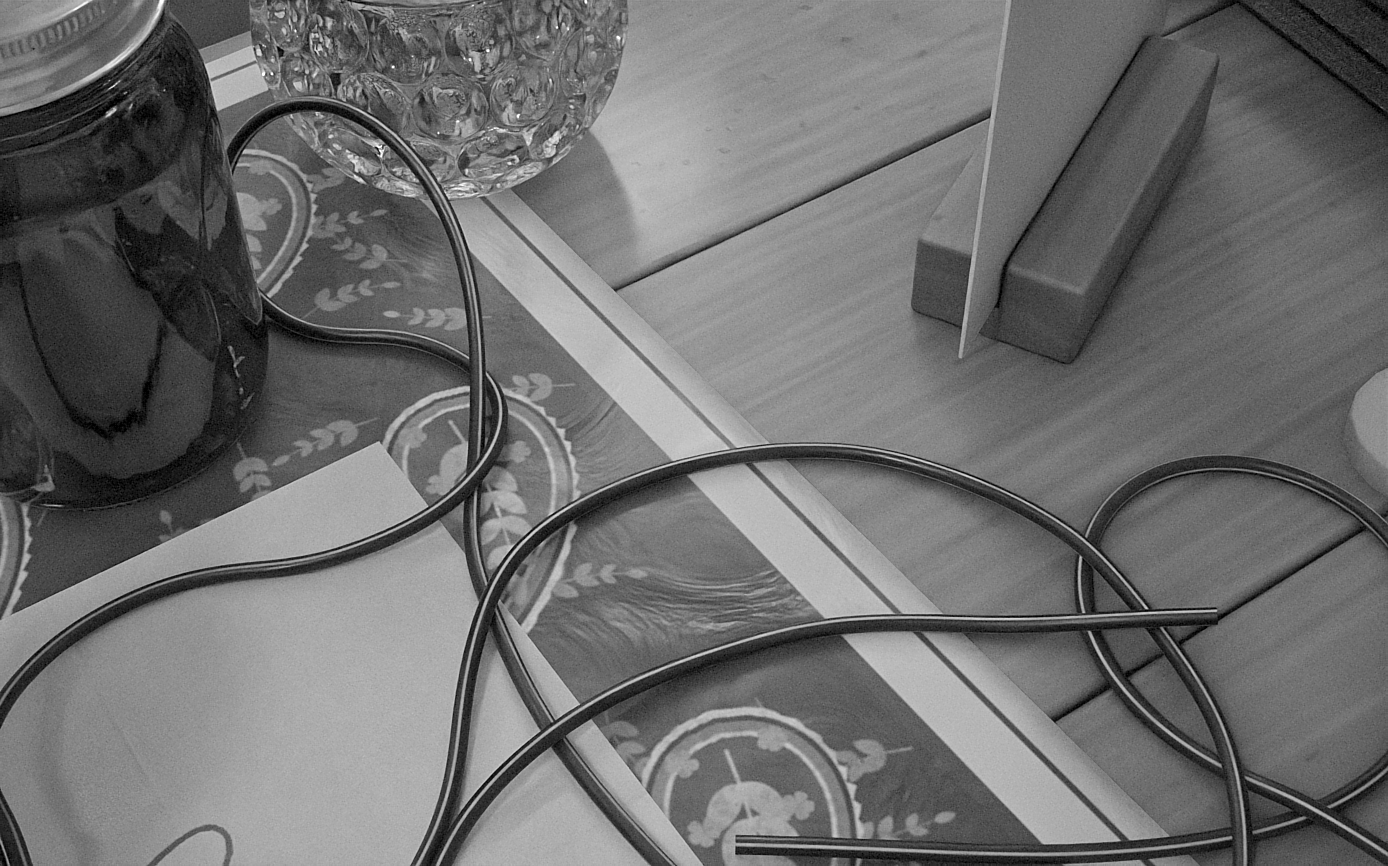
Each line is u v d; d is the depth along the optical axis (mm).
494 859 391
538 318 496
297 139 546
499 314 498
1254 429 468
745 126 548
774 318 496
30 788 404
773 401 476
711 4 587
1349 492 455
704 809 399
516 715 415
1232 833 387
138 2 383
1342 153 537
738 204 526
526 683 415
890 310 497
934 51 570
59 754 409
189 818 399
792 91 558
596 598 436
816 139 544
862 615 427
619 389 479
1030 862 387
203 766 407
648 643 428
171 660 425
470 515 447
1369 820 396
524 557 437
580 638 429
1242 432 468
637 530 449
